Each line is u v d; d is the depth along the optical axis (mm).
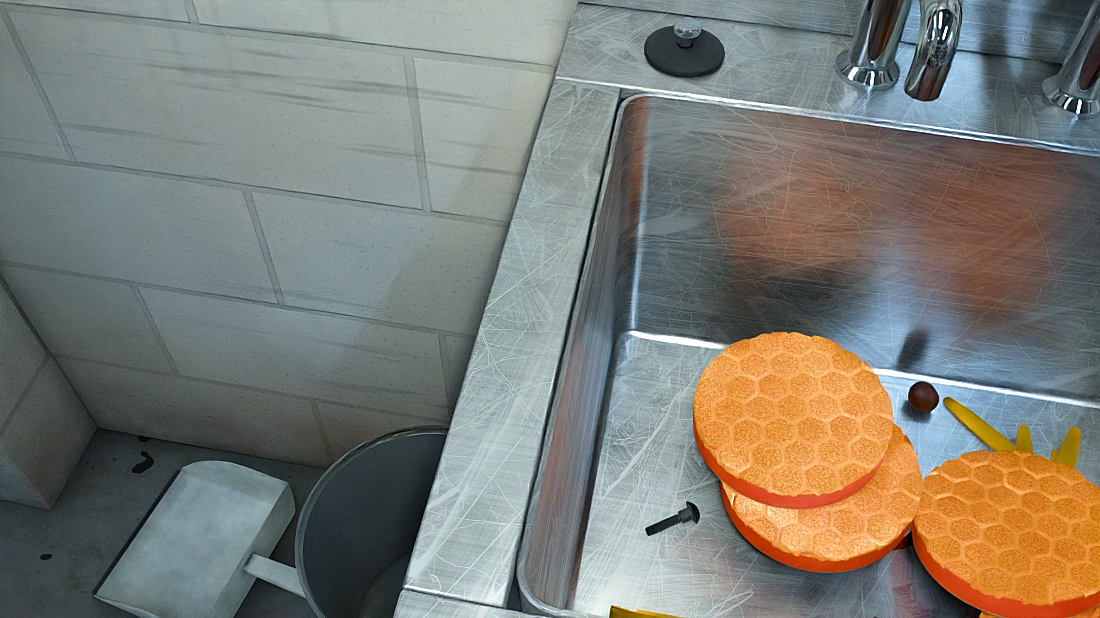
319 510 1179
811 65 717
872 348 846
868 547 689
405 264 1077
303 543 1131
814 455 713
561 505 604
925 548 718
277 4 837
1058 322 782
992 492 745
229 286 1171
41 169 1068
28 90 975
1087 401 842
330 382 1296
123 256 1165
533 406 524
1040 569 682
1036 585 672
